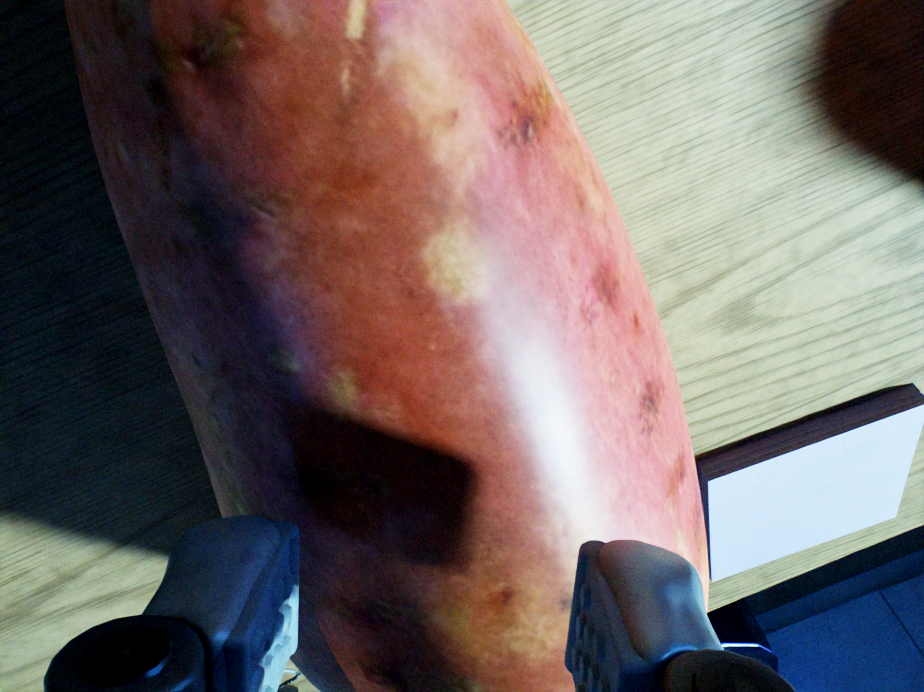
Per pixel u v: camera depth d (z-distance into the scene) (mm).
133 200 97
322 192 88
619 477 115
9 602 219
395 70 87
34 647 237
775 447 256
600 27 147
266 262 92
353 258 91
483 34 94
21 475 188
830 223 198
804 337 227
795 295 214
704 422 245
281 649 93
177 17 84
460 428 101
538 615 114
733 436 254
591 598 93
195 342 104
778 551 301
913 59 170
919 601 2224
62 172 140
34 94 131
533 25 143
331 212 89
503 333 99
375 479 104
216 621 80
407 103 88
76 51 94
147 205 95
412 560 109
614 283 114
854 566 2312
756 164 179
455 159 92
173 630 78
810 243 201
